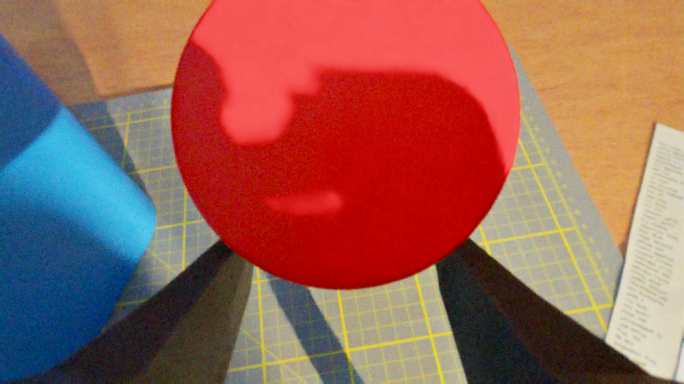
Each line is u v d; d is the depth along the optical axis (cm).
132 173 30.5
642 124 29.8
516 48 34.3
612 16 35.3
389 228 8.5
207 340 8.7
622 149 28.9
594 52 33.5
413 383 22.5
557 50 33.9
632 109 30.5
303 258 8.7
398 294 24.8
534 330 7.2
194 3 40.1
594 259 25.0
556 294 24.2
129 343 7.1
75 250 21.1
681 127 29.5
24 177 17.2
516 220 26.6
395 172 8.5
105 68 36.5
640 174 27.9
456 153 8.4
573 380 6.0
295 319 24.6
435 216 8.5
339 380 22.8
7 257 17.4
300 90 8.5
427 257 8.5
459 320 9.8
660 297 23.8
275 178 8.7
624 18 35.1
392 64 8.4
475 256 9.4
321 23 8.4
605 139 29.4
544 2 36.8
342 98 8.5
